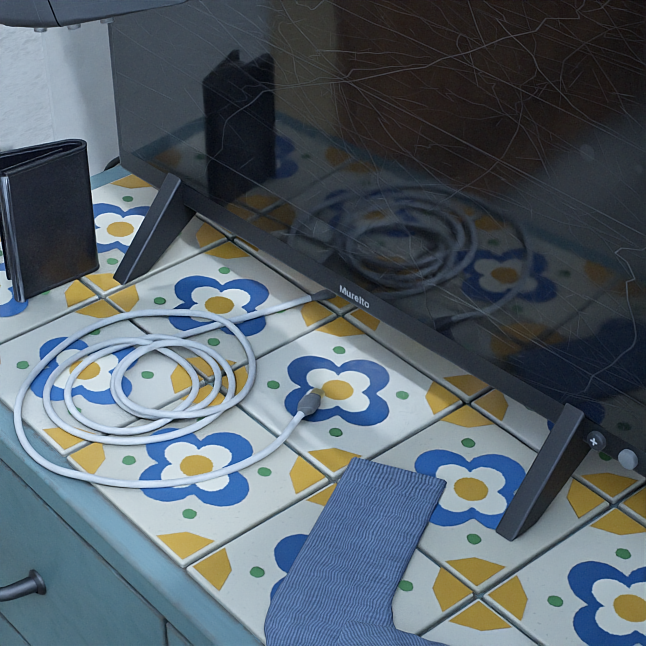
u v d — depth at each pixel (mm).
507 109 949
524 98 935
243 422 1118
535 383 1038
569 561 1008
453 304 1065
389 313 1122
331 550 1011
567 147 926
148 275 1265
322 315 1218
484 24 933
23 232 1201
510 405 1132
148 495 1057
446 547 1018
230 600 981
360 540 1018
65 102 1722
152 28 1184
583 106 903
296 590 983
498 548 1018
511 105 945
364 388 1147
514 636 957
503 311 1030
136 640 1064
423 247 1062
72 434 1104
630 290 939
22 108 1688
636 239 918
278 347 1192
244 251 1290
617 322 958
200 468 1078
